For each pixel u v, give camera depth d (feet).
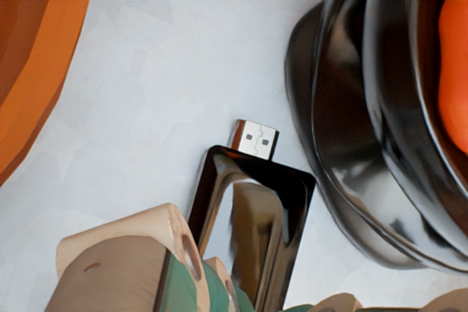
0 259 0.775
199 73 0.834
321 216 0.854
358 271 0.860
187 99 0.829
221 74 0.840
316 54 0.814
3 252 0.776
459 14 0.620
